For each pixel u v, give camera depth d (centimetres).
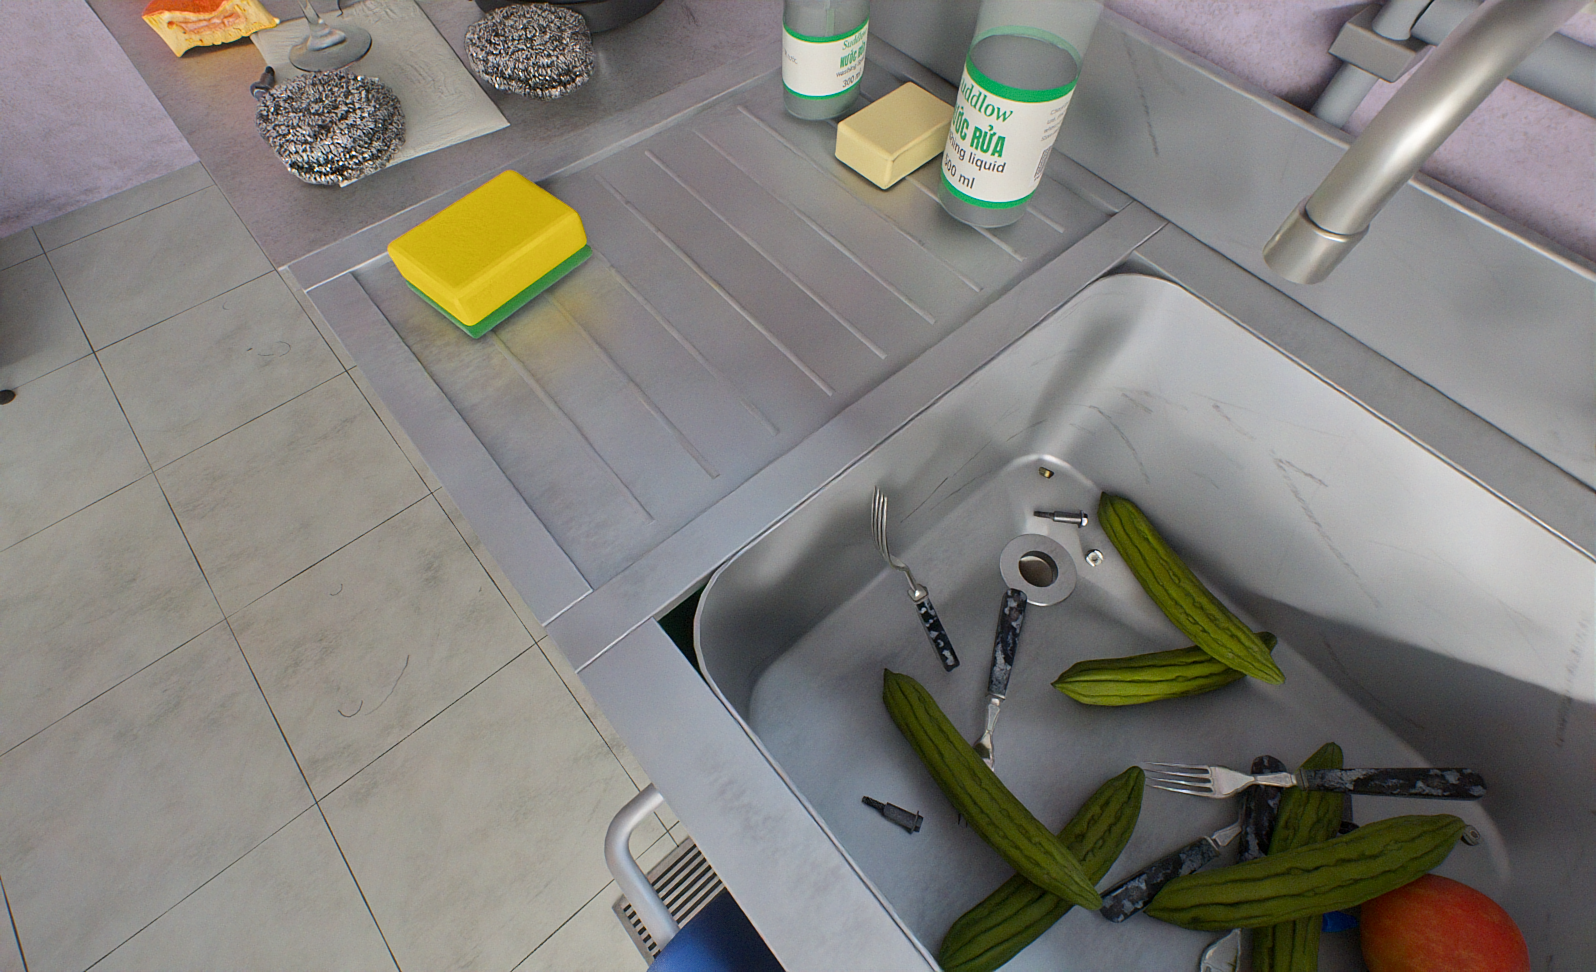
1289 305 43.9
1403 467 40.3
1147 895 44.4
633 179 49.1
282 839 103.7
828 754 49.3
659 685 31.5
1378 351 41.9
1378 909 41.2
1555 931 41.2
